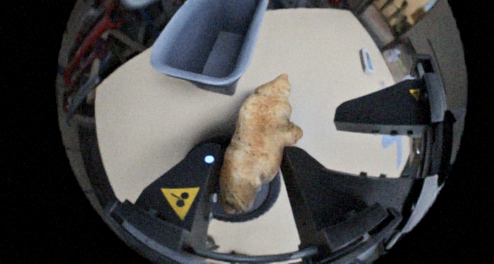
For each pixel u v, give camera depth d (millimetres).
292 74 292
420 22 692
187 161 64
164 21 1015
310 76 299
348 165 239
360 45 393
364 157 251
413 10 1484
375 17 2529
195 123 226
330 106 282
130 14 731
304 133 253
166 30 128
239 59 140
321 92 290
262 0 175
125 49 834
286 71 292
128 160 156
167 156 191
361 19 2085
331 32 375
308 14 386
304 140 248
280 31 332
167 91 234
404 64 585
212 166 65
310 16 384
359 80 329
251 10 232
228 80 118
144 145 184
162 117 215
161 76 241
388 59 503
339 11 451
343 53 352
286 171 79
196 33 191
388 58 502
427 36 643
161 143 197
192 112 231
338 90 301
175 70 118
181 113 226
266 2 165
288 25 346
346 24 422
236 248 126
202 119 231
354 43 387
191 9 158
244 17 251
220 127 232
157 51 120
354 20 459
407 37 1091
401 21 2342
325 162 237
